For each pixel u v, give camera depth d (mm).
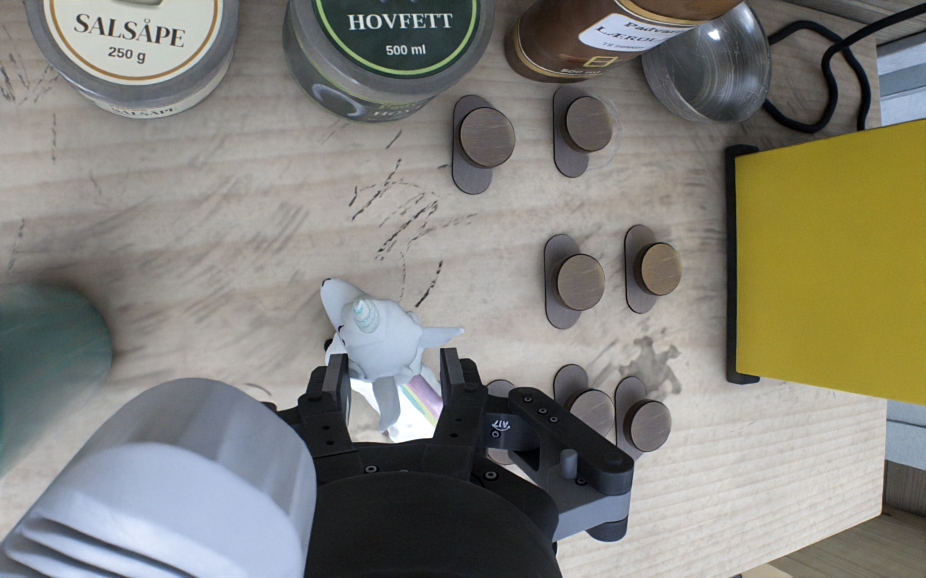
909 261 336
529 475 203
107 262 320
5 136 297
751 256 455
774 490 527
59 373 212
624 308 454
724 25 456
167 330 334
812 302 404
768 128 509
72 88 309
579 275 407
